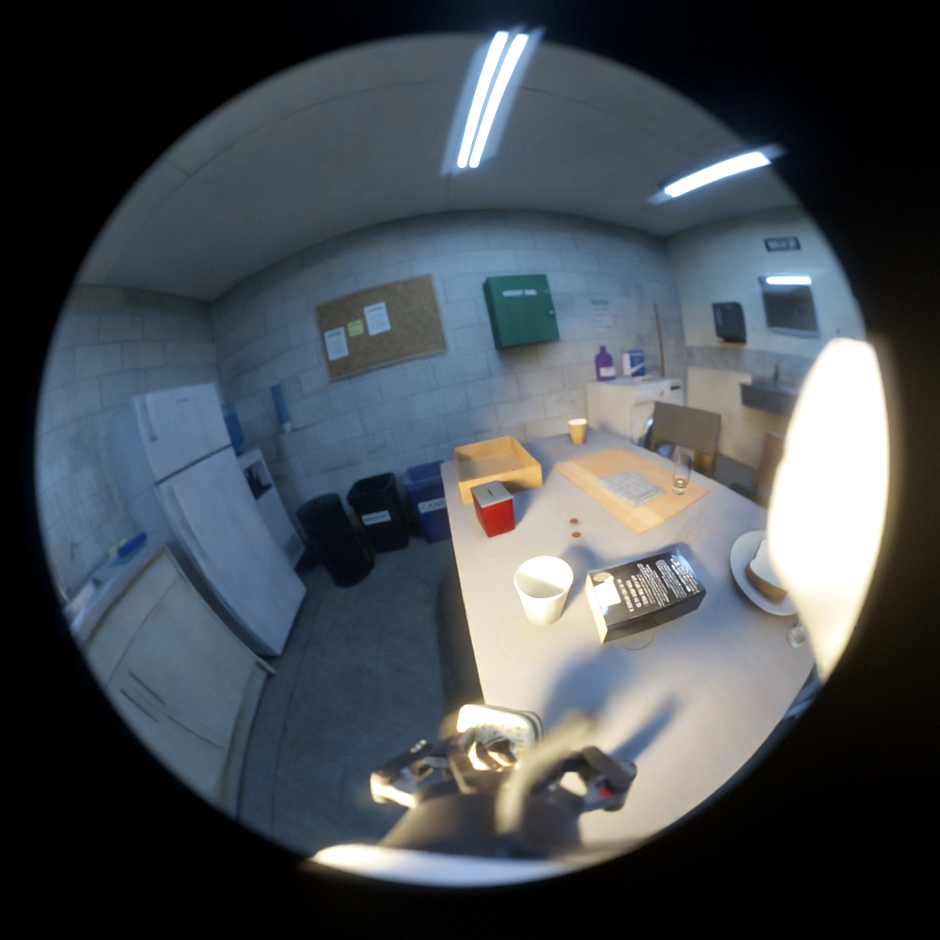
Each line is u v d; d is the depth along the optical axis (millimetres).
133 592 238
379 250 1356
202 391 783
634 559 376
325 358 1540
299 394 1610
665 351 1871
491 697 226
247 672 593
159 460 503
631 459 724
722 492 425
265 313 1352
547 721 177
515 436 1945
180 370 962
